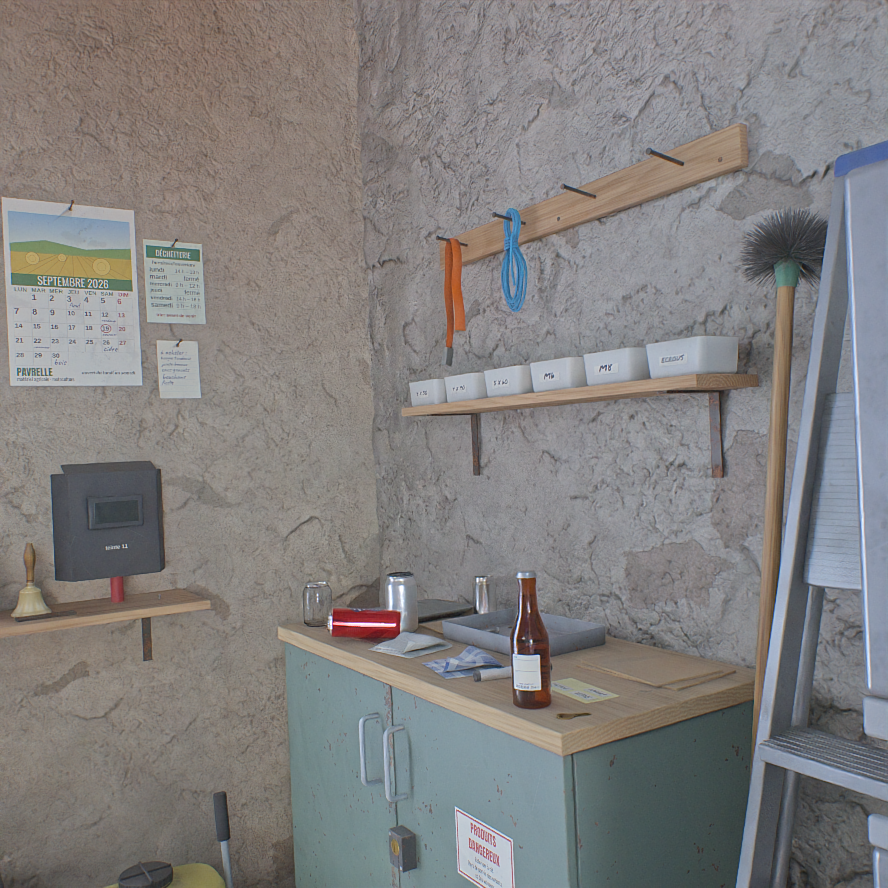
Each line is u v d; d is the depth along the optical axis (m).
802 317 1.384
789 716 1.177
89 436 2.154
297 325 2.457
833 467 1.180
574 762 1.184
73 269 2.136
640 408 1.676
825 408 1.212
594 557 1.810
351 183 2.561
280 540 2.419
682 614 1.608
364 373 2.570
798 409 1.402
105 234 2.178
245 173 2.387
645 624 1.688
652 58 1.622
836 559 1.149
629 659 1.503
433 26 2.224
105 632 2.168
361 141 2.576
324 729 1.809
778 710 1.165
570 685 1.385
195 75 2.318
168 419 2.261
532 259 1.941
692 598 1.588
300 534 2.457
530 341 1.939
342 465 2.519
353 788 1.707
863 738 1.329
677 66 1.564
